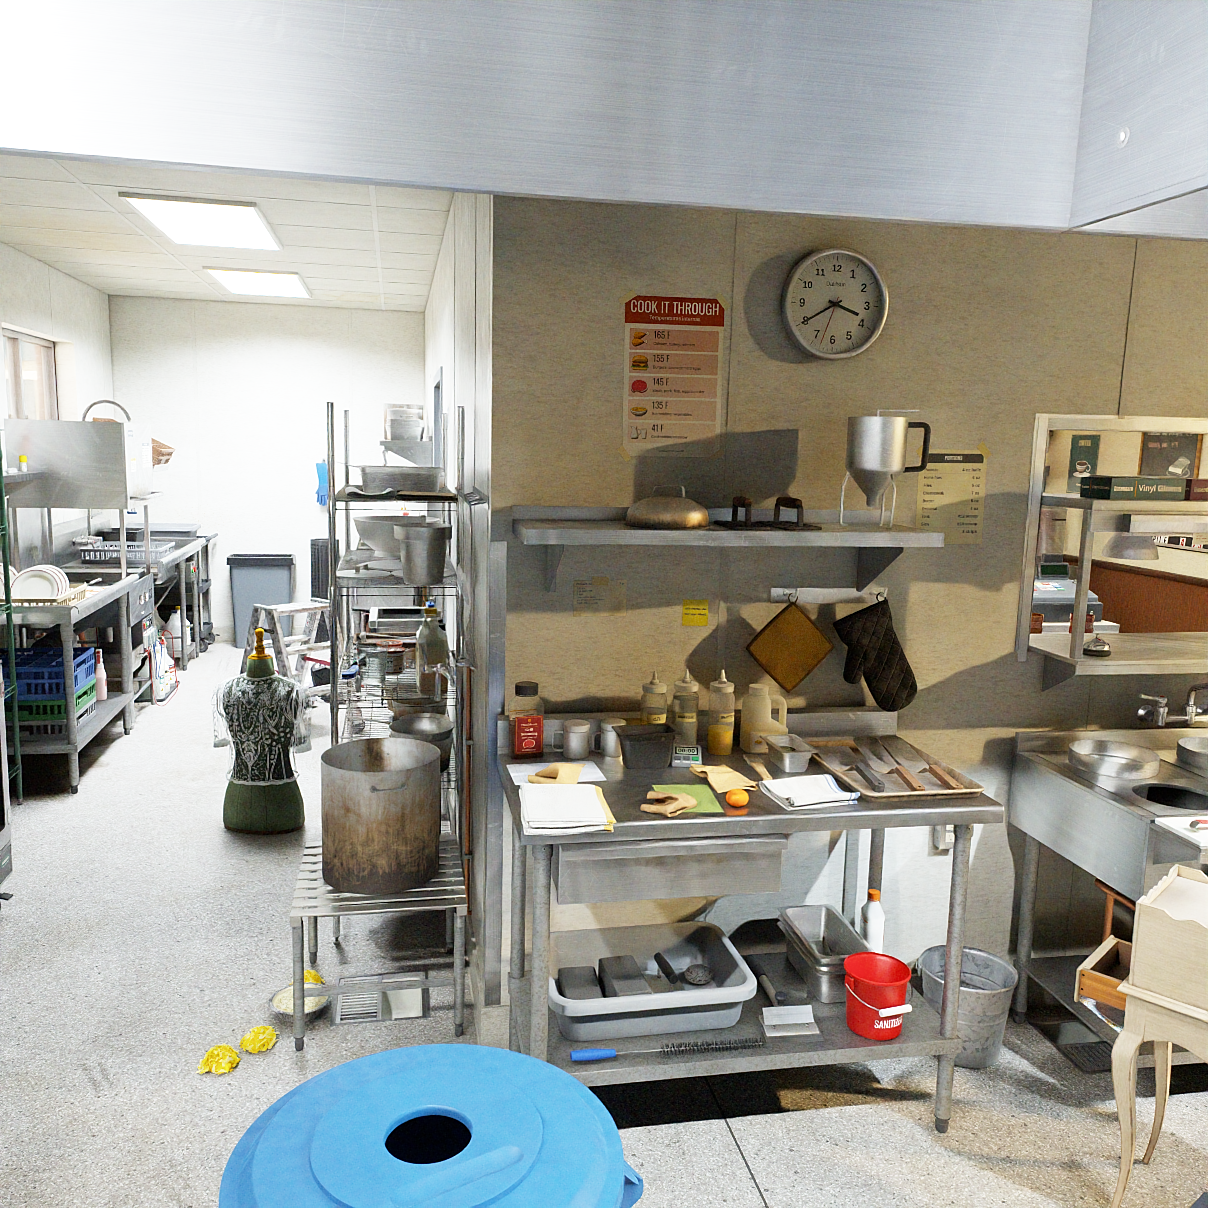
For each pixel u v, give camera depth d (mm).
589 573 2957
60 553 6959
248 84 1198
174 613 7953
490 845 3022
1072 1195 2594
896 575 3139
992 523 3173
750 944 3234
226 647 8772
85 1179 2560
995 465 3146
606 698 3023
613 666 3012
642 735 2776
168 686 7204
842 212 1352
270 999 3286
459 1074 1733
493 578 2905
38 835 4667
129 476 6139
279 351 8696
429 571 3629
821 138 1332
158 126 1187
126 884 4186
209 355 8599
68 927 3822
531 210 2776
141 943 3713
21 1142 2687
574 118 1271
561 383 2860
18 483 5785
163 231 5527
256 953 3658
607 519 2939
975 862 3343
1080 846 2967
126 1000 3346
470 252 3573
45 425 5955
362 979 3504
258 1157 1543
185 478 8708
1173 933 2314
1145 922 2350
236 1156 1584
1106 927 3203
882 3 1321
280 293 7834
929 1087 3001
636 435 2921
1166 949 2327
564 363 2853
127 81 1174
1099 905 3457
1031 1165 2695
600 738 2994
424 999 3410
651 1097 2915
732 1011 2753
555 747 2966
